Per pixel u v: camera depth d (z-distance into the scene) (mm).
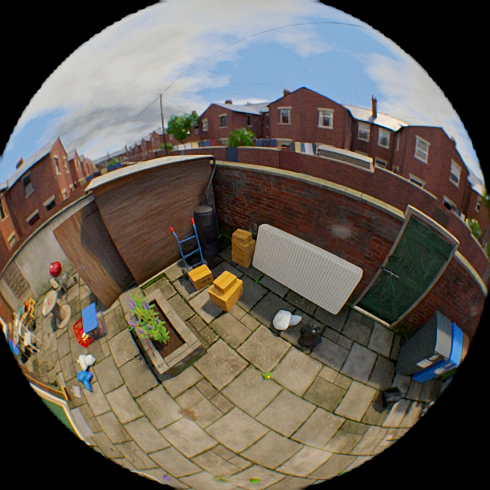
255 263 3123
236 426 992
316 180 1910
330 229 2027
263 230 2755
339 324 2053
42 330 1137
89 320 1682
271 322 2260
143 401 1105
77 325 1786
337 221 1893
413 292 1262
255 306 2514
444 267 728
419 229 1027
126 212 2147
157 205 2547
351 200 1615
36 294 1713
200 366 1713
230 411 1184
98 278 2060
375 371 1198
